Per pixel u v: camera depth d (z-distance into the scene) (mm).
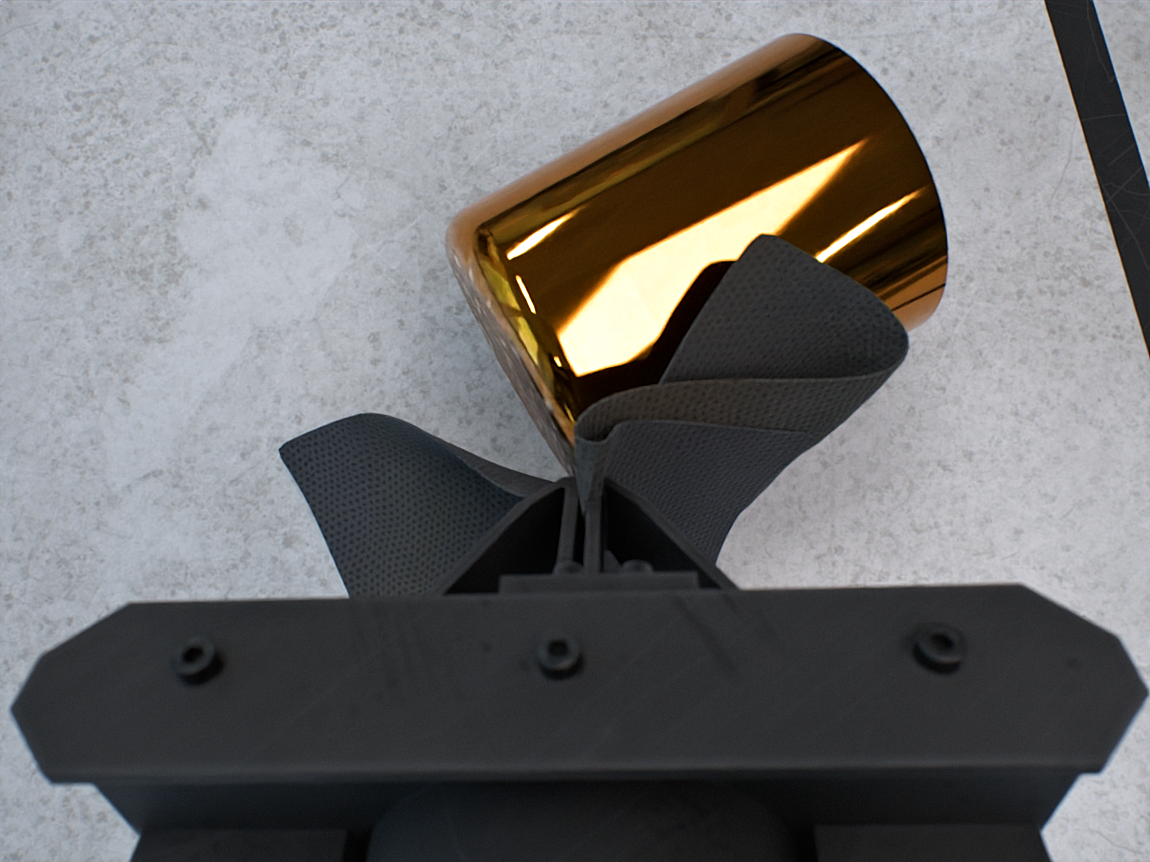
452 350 250
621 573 99
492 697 84
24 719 85
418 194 258
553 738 80
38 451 245
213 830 108
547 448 245
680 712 81
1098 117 262
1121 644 84
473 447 245
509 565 150
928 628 84
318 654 89
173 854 106
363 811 104
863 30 267
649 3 269
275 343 250
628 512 152
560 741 80
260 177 259
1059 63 266
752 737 79
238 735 82
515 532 147
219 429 246
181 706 85
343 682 86
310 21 268
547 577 99
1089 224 257
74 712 85
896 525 242
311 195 258
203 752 81
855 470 244
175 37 267
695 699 82
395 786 99
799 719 80
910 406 247
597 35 267
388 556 239
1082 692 80
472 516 240
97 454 245
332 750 80
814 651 85
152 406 247
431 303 252
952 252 255
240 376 248
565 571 100
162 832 108
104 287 253
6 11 268
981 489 243
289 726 82
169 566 239
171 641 91
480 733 81
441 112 263
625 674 85
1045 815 101
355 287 253
